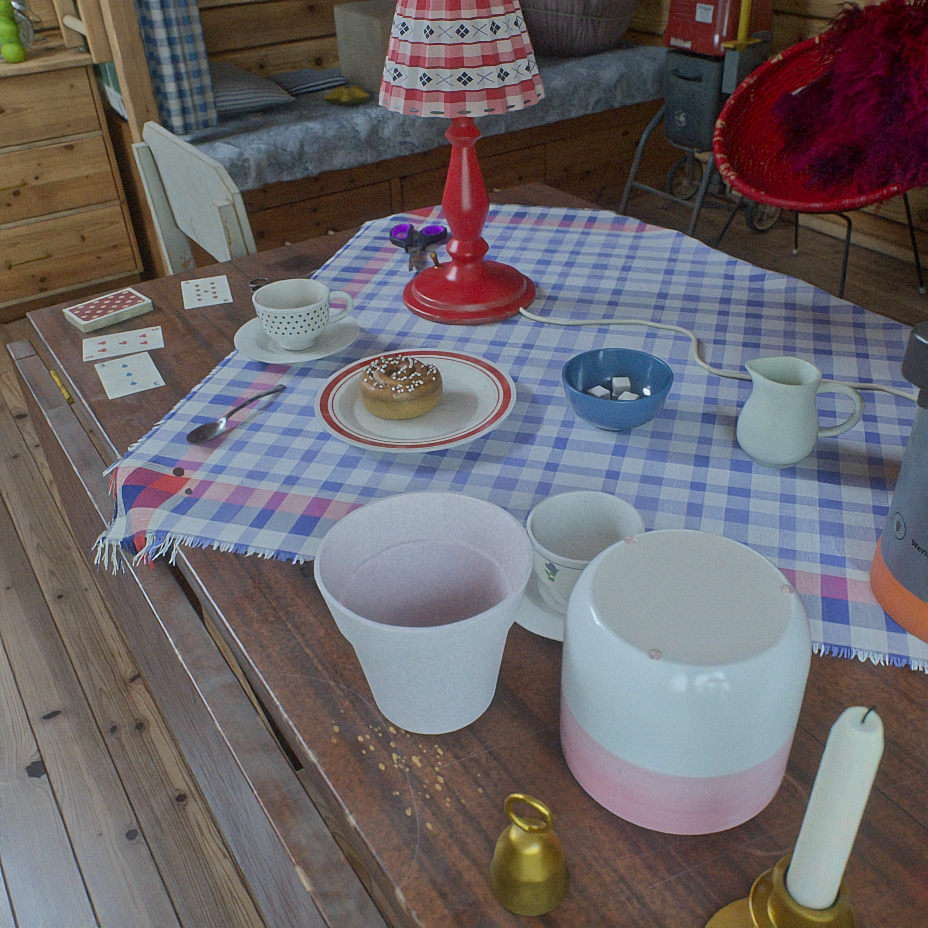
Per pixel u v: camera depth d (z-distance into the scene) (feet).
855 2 8.633
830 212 8.029
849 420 2.554
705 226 10.908
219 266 4.072
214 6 10.277
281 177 8.935
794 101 8.830
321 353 3.235
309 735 1.932
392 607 2.041
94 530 3.136
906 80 8.448
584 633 1.638
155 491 2.651
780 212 10.657
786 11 10.052
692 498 2.556
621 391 2.879
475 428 2.796
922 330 1.674
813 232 10.633
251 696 5.182
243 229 4.338
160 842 4.446
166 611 2.421
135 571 2.558
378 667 1.789
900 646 2.076
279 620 2.219
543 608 2.164
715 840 1.701
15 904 4.211
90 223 9.317
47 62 8.410
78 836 4.489
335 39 11.198
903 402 2.931
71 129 8.824
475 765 1.856
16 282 9.180
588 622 1.637
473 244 3.519
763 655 1.539
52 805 4.639
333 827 4.480
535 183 4.864
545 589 2.245
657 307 3.566
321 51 11.170
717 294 3.645
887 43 8.225
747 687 1.523
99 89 9.291
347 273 3.950
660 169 11.850
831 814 1.196
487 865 1.676
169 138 4.722
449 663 1.742
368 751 1.893
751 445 2.625
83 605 5.851
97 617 5.756
